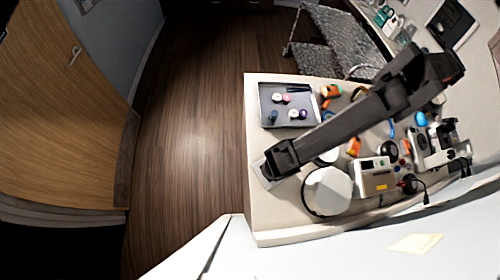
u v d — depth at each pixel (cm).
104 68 96.1
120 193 105.0
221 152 141.7
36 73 24.2
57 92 42.5
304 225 44.9
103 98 85.1
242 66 175.1
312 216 46.0
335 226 36.3
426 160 51.8
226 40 188.4
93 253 91.1
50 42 26.9
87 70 63.7
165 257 106.7
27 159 23.7
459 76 16.9
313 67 154.0
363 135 57.1
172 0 167.8
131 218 113.1
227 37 190.7
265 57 183.3
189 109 151.9
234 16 210.2
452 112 84.8
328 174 44.0
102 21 75.2
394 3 118.1
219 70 170.5
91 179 73.5
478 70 42.1
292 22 218.2
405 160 56.0
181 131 144.1
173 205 122.7
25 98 20.2
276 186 48.0
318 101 59.5
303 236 34.8
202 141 143.1
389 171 42.3
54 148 43.6
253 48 186.9
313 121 56.0
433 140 58.4
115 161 102.5
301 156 34.0
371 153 55.0
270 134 53.2
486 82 35.9
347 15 120.6
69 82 50.5
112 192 94.9
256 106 56.0
